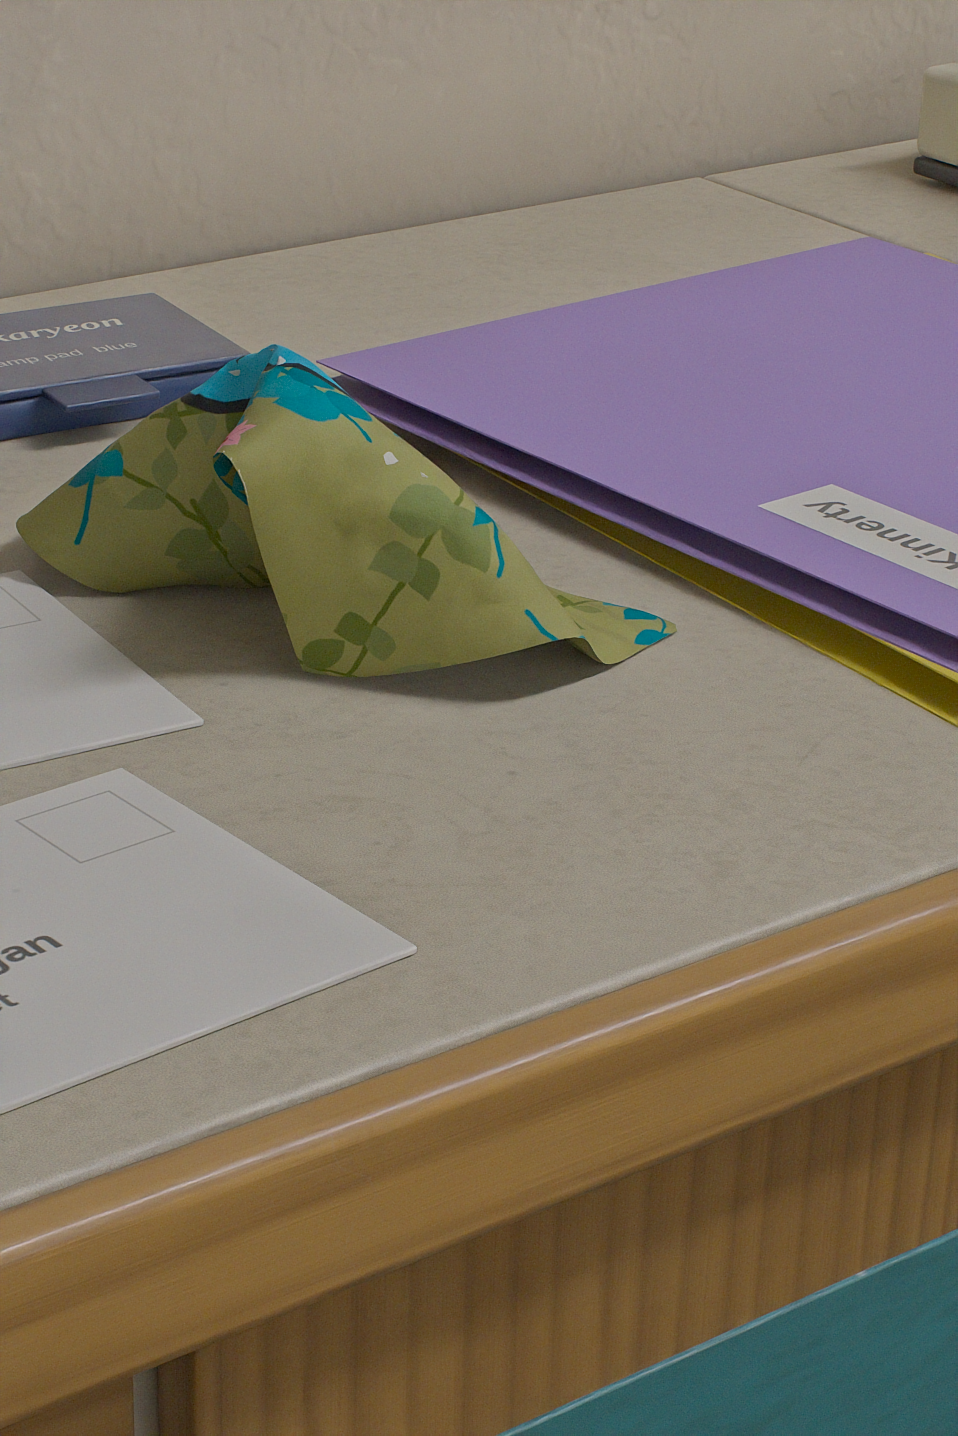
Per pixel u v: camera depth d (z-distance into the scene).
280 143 1.067
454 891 0.645
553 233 1.102
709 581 0.804
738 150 1.196
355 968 0.610
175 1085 0.572
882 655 0.762
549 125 1.135
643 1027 0.600
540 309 1.019
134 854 0.652
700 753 0.709
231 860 0.651
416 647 0.728
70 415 0.895
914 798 0.691
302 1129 0.559
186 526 0.769
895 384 0.907
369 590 0.726
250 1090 0.571
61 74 1.005
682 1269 0.657
